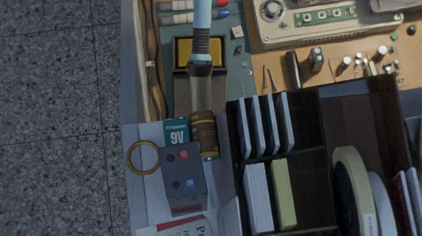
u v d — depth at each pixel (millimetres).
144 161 762
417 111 778
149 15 1205
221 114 776
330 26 1199
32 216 1897
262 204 669
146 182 756
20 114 1969
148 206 749
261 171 677
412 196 640
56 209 1902
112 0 2059
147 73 1178
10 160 1936
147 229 741
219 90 1154
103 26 2038
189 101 1149
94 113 1972
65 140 1951
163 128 755
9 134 1954
